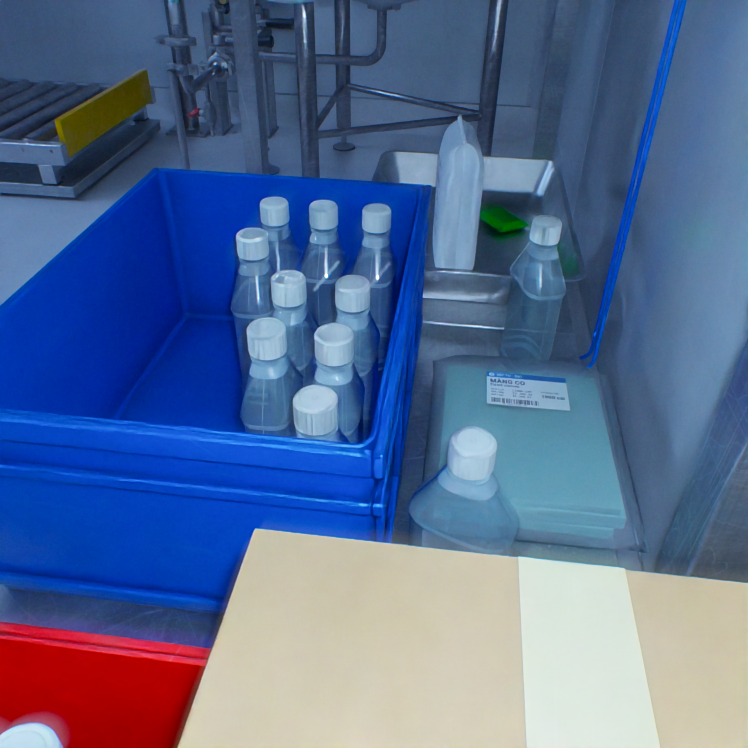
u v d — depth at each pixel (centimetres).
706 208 71.1
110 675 41.1
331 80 242.4
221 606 58.4
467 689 26.6
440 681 26.9
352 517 50.8
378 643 28.1
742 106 64.2
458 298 105.5
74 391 72.2
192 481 50.3
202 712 25.7
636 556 83.5
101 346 77.0
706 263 69.7
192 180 88.1
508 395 76.4
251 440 46.9
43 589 61.7
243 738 25.0
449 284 103.4
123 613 61.0
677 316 77.1
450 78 237.0
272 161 220.1
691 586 30.6
